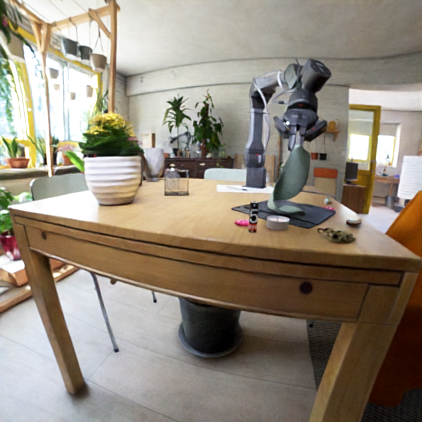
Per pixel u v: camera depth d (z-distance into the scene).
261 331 1.009
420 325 0.502
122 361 0.779
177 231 0.324
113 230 0.347
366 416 0.581
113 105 1.656
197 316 0.795
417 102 3.621
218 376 0.746
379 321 0.255
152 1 1.605
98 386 0.654
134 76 3.321
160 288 0.353
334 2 1.556
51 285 0.533
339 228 0.353
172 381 0.712
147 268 0.351
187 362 0.812
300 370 0.756
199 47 2.481
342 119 2.713
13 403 0.605
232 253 0.294
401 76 2.265
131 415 0.574
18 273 1.174
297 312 0.293
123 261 0.364
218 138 3.039
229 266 0.302
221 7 1.685
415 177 3.475
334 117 2.741
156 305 1.196
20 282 1.187
